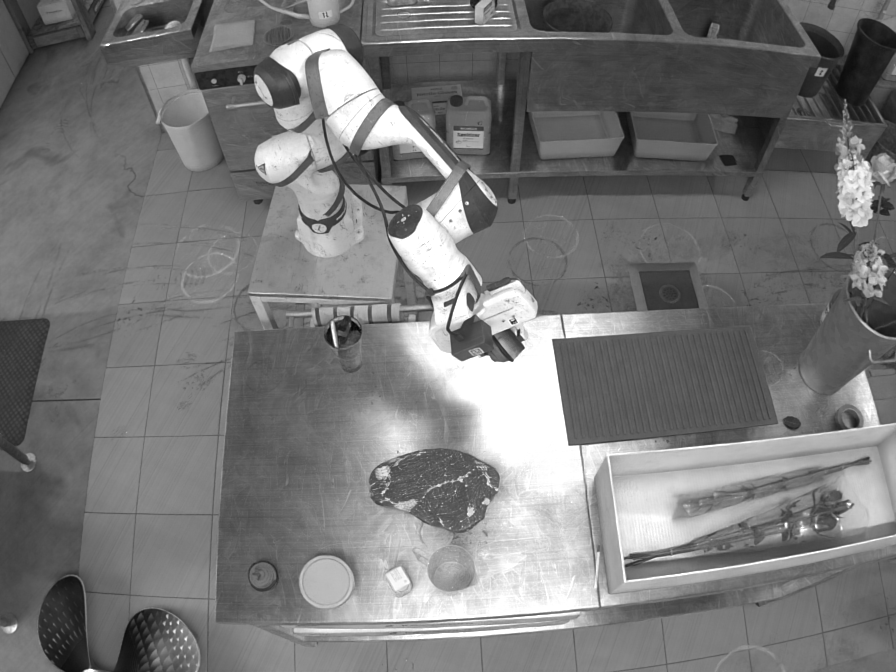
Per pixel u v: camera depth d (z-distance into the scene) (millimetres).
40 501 2326
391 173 2817
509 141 2906
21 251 2915
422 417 1557
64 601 2003
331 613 1343
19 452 2313
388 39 2195
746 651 2066
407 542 1418
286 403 1574
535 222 2940
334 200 1667
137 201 3038
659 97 2448
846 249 2888
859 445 1473
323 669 2071
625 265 2830
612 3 2614
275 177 1517
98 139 3267
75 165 3180
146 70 2892
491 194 1195
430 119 2670
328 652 2099
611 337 1649
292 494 1468
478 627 1792
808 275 2813
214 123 2478
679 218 2957
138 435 2468
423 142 1163
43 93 3506
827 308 1627
